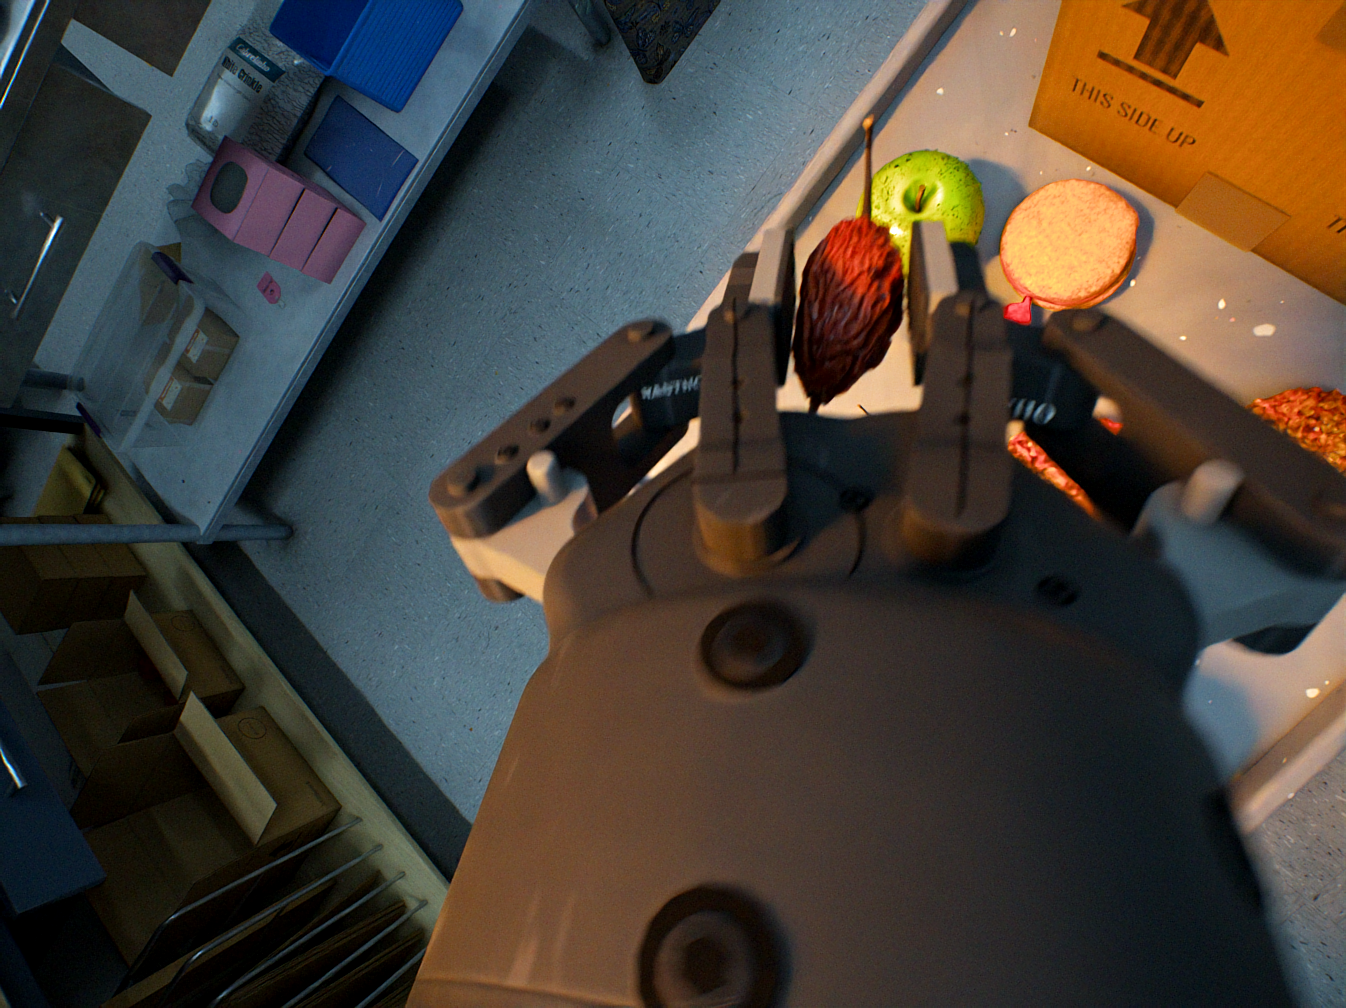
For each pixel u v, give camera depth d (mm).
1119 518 109
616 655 57
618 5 1226
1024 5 435
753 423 100
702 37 1418
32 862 922
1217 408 94
